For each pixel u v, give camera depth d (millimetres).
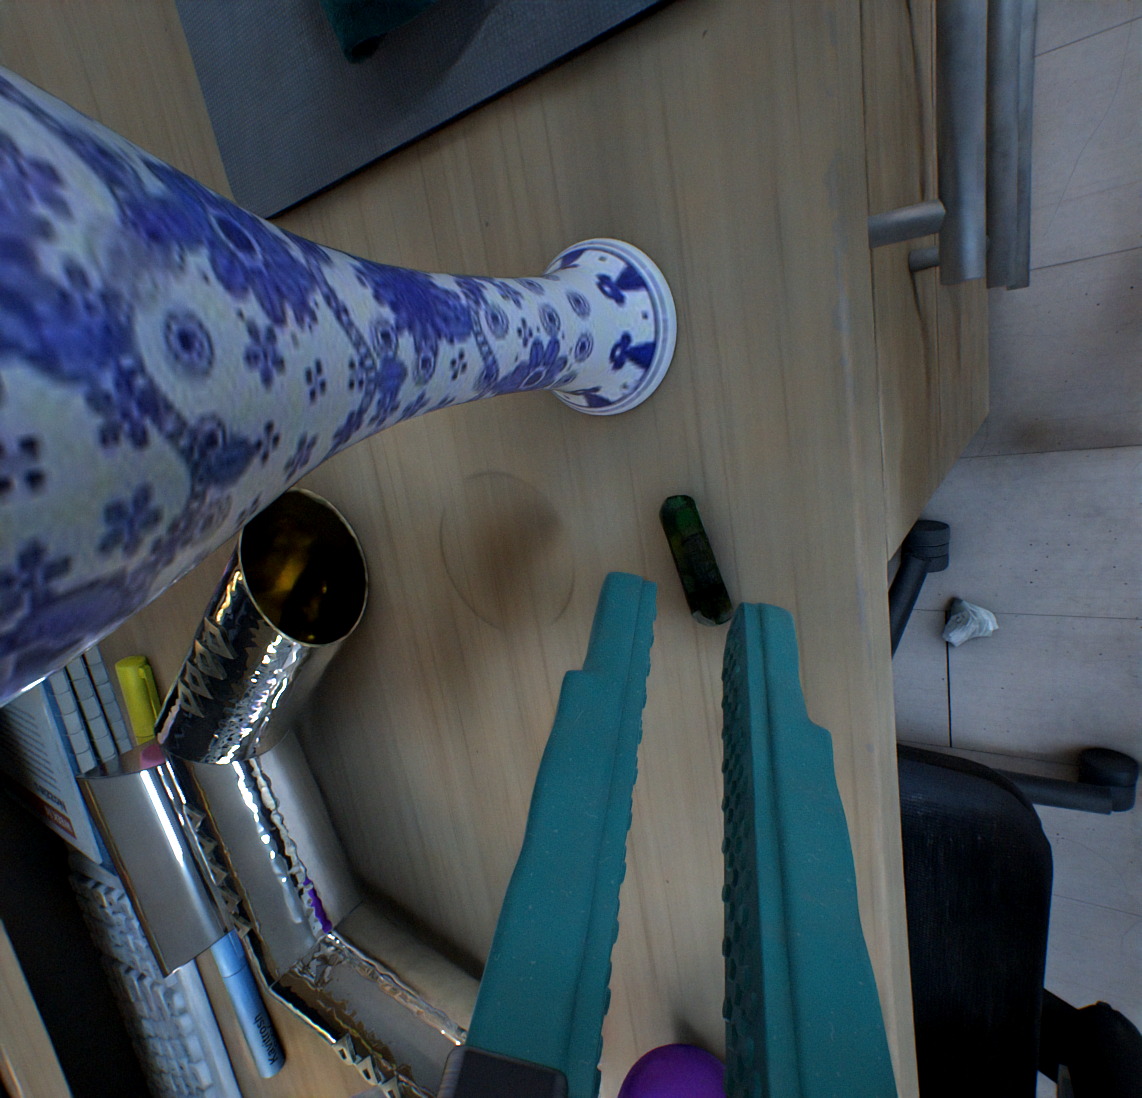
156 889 309
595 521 197
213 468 72
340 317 93
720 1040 230
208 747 265
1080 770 791
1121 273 671
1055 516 755
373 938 288
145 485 64
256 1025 436
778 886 95
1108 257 672
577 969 82
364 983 274
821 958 87
